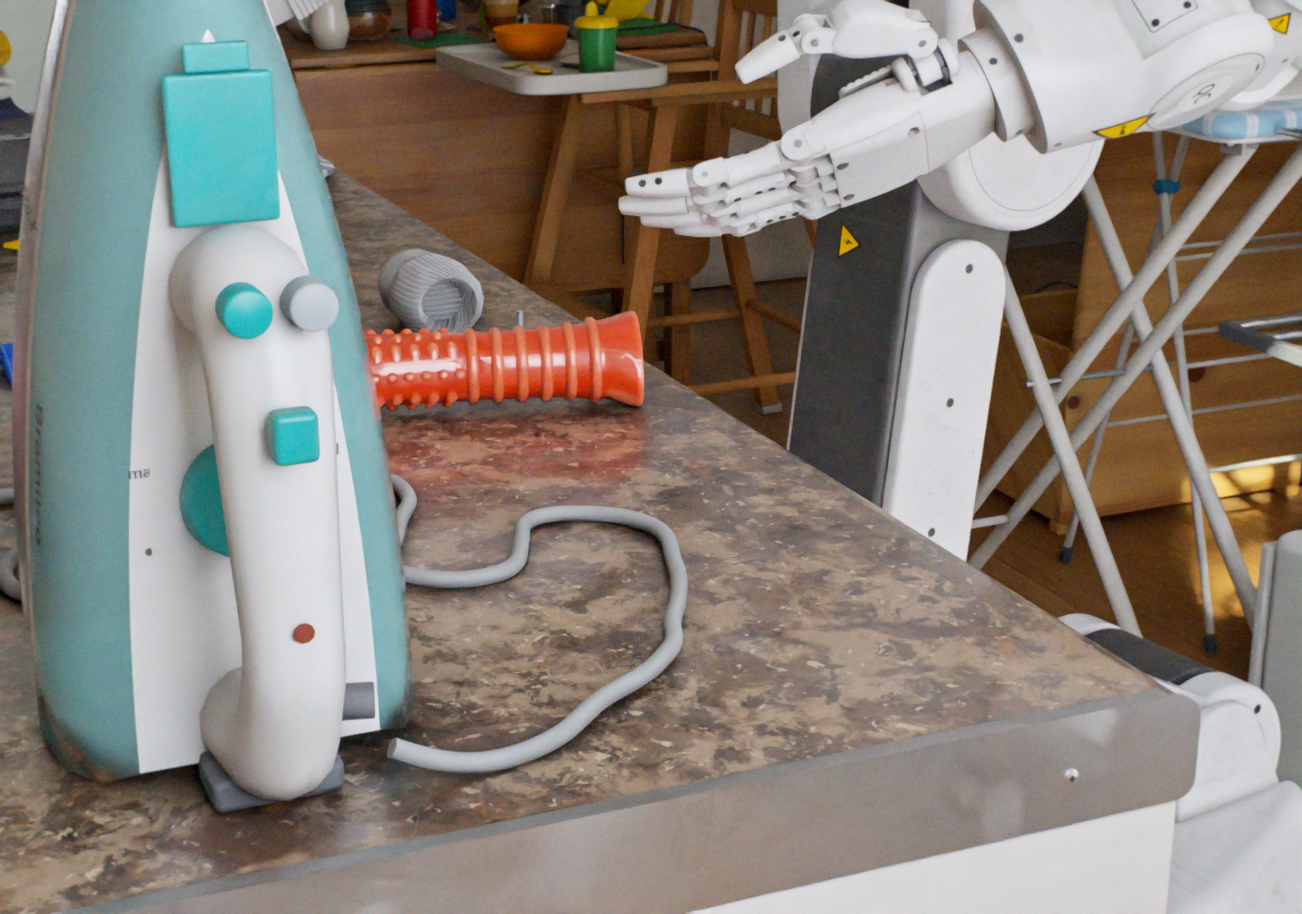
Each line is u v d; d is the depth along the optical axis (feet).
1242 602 7.811
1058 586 10.403
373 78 11.749
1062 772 2.173
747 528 2.716
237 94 1.807
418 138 11.962
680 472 2.940
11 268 4.229
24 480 2.091
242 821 1.959
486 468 2.964
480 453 3.031
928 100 3.043
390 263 3.735
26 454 2.059
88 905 1.814
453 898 1.924
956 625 2.398
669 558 2.562
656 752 2.091
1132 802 2.225
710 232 3.276
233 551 1.772
